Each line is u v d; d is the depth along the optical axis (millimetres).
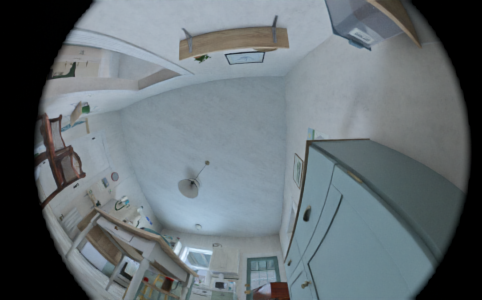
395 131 326
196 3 295
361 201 192
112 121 1883
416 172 153
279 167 2638
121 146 2249
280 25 574
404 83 213
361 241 168
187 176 2704
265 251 2915
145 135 2352
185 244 2994
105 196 1526
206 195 2881
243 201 2938
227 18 482
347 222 234
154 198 2988
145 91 1579
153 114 2202
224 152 2515
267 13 451
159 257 510
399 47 150
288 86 1898
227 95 2150
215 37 625
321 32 575
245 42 648
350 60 508
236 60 1215
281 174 2696
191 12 355
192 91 2097
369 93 449
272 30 609
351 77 555
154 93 1916
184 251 2761
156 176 2720
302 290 391
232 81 2065
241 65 1424
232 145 2469
